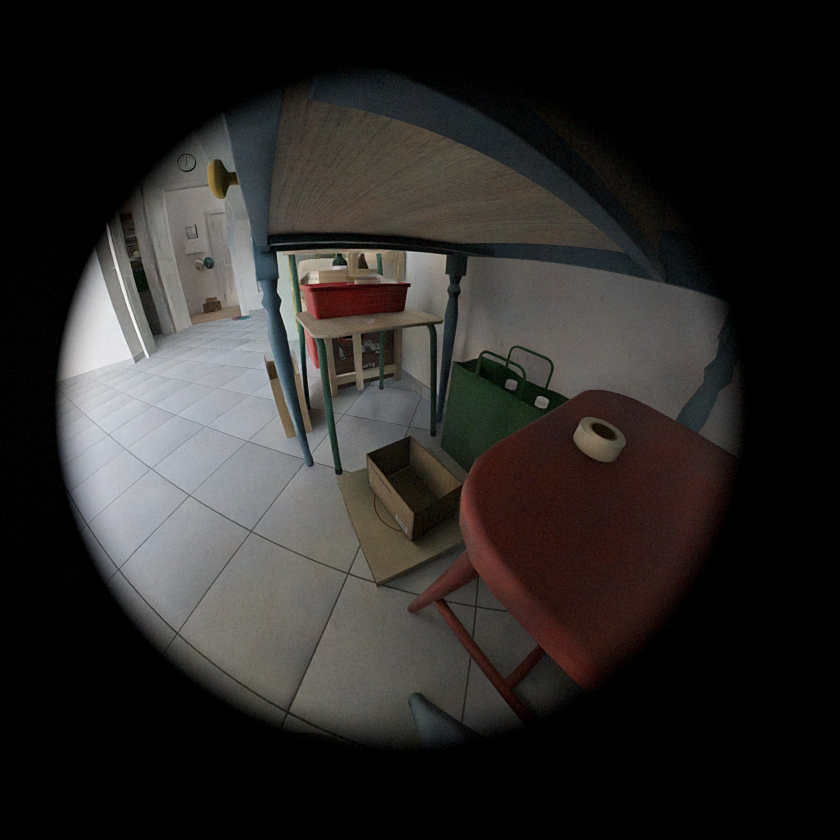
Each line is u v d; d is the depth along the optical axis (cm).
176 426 88.7
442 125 5.0
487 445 62.8
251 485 66.6
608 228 11.6
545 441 20.9
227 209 244.8
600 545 11.7
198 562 43.5
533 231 24.0
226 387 122.2
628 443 20.3
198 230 341.5
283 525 56.4
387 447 61.3
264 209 13.4
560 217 16.2
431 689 28.0
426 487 64.7
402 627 37.9
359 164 10.4
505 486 16.5
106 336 138.6
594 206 8.9
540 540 12.6
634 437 21.2
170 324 252.6
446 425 79.1
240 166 6.6
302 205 17.7
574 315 46.8
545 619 8.8
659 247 23.6
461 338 83.7
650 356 34.5
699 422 24.3
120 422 87.5
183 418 94.3
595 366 45.6
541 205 14.4
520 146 5.5
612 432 19.1
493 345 71.7
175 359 167.9
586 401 28.0
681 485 14.7
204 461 72.9
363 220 26.3
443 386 89.1
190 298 397.5
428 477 62.4
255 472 71.3
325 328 54.9
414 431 93.6
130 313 146.7
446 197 16.3
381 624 38.3
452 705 25.5
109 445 72.4
